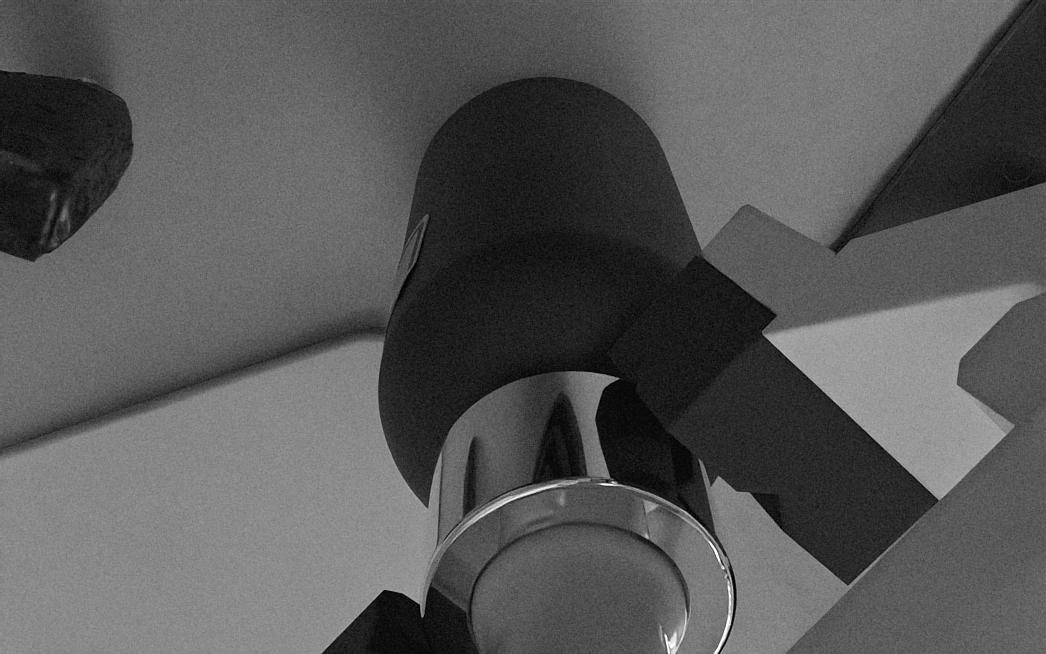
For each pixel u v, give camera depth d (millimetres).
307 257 156
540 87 136
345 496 170
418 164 150
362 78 145
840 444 73
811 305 67
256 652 183
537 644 69
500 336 93
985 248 57
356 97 146
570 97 133
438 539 77
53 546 173
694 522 76
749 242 78
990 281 54
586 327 92
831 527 75
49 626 180
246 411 163
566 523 75
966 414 65
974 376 51
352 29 142
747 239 78
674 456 81
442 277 98
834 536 75
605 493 74
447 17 142
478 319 94
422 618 79
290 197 152
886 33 143
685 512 75
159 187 151
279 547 174
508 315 93
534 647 69
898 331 61
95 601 178
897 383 66
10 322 160
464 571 77
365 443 166
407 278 107
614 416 82
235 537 173
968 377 51
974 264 56
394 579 176
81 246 155
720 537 78
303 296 158
